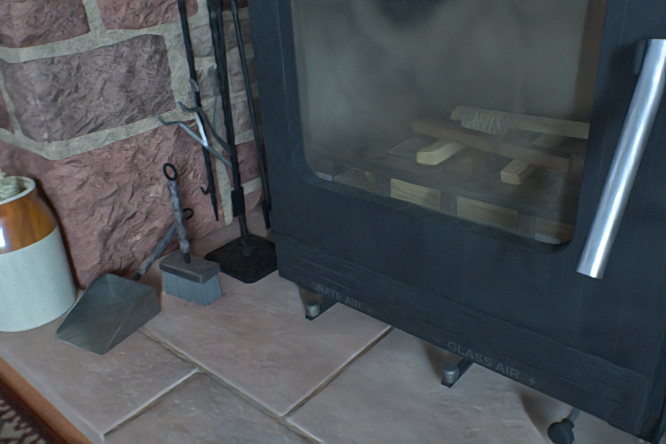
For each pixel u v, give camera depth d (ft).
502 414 2.091
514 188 2.093
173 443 2.058
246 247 3.092
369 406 2.161
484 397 2.169
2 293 2.577
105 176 2.861
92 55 2.700
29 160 2.815
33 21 2.454
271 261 3.056
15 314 2.634
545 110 2.636
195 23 3.071
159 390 2.300
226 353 2.477
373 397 2.201
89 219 2.875
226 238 3.395
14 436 2.255
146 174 3.060
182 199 3.263
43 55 2.543
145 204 3.097
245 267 3.017
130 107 2.868
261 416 2.148
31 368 2.463
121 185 2.943
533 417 2.070
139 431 2.116
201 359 2.452
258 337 2.561
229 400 2.230
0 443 2.228
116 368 2.431
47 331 2.688
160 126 3.067
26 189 2.700
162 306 2.815
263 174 2.694
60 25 2.544
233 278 3.004
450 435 2.020
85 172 2.792
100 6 2.659
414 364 2.350
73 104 2.685
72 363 2.476
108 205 2.919
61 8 2.521
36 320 2.683
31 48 2.501
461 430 2.037
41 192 2.876
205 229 3.452
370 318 2.637
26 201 2.548
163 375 2.377
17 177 2.713
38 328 2.713
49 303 2.699
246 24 3.300
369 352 2.431
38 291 2.643
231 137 2.745
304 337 2.543
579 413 2.075
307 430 2.078
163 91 3.009
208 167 2.961
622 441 1.956
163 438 2.081
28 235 2.546
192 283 2.777
